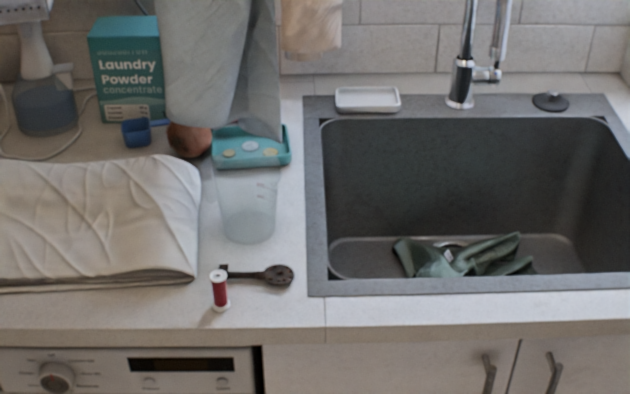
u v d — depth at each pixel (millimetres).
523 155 1376
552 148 1369
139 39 1218
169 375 1050
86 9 1362
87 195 1092
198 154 1214
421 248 1383
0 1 1117
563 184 1415
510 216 1455
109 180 1107
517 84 1426
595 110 1347
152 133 1295
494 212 1449
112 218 1071
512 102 1368
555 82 1433
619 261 1252
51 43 1402
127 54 1238
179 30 784
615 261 1267
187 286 998
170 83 822
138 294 986
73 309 964
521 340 999
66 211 1082
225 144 1257
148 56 1240
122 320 949
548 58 1443
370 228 1465
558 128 1345
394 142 1356
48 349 1019
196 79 815
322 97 1383
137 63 1248
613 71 1462
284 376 1032
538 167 1392
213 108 835
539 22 1396
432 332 951
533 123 1338
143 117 1271
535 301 972
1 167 1127
